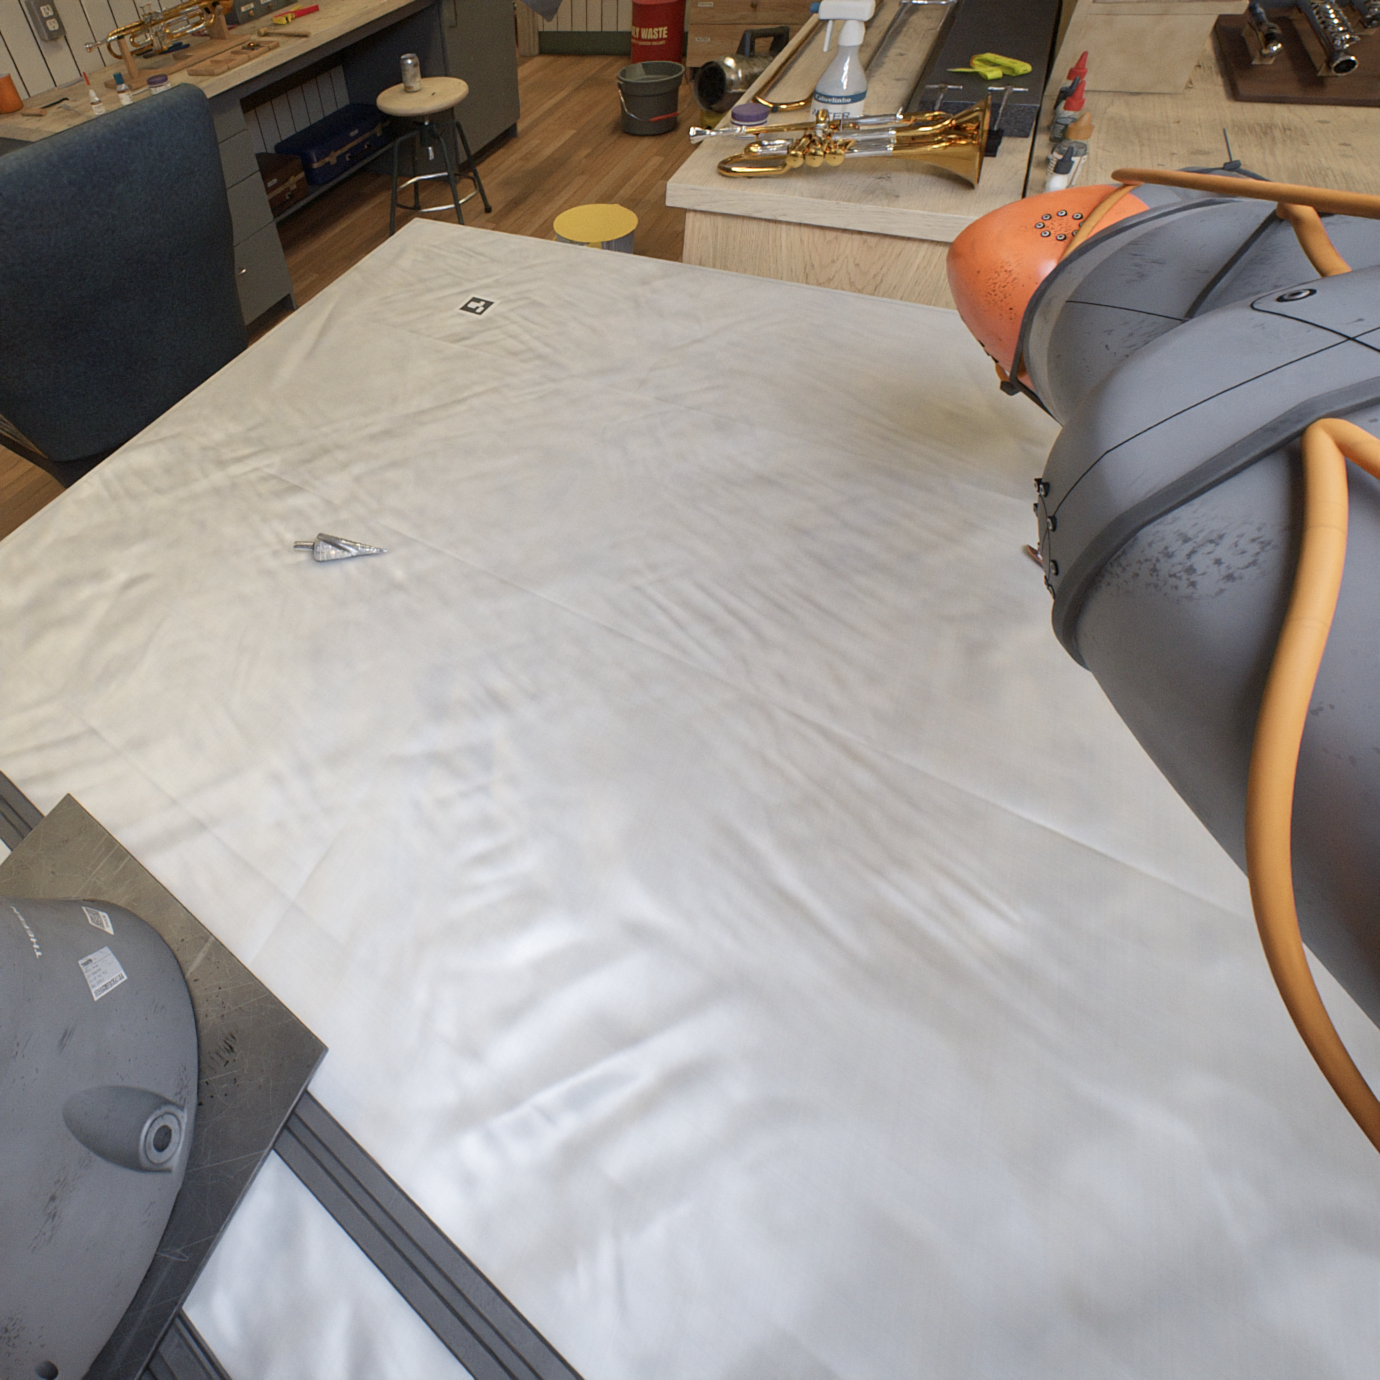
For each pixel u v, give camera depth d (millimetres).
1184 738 176
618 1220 407
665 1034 463
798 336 974
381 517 837
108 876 551
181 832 602
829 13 1097
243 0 2657
